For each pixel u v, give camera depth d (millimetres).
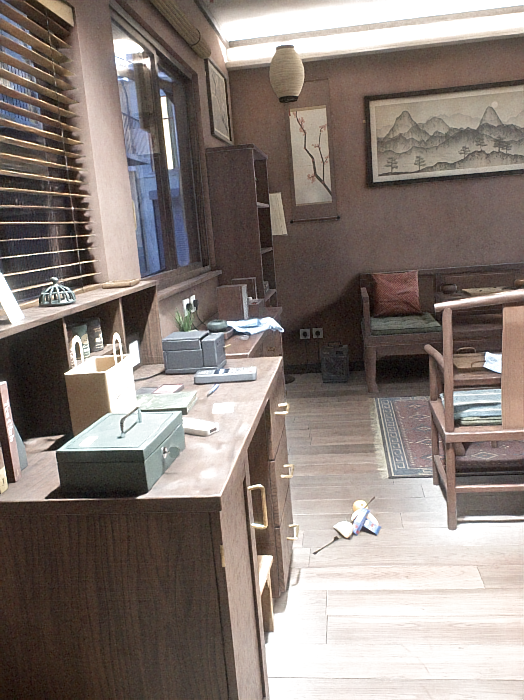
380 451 3582
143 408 1747
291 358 5600
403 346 4694
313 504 2986
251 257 4222
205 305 3885
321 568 2428
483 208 5157
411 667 1854
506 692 1726
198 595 1245
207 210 4192
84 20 2234
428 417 4098
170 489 1233
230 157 4111
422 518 2758
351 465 3422
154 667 1290
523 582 2226
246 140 5280
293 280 5462
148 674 1295
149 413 1450
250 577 1542
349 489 3119
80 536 1251
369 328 4717
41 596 1290
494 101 4980
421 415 4151
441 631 2003
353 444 3738
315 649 1968
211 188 4165
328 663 1901
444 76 4998
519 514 2720
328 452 3643
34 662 1324
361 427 4030
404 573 2346
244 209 4166
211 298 4068
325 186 5262
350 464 3437
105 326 2017
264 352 3323
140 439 1271
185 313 3367
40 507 1235
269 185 5330
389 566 2403
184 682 1288
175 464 1365
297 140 5219
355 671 1857
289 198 5330
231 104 5238
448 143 5083
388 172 5183
